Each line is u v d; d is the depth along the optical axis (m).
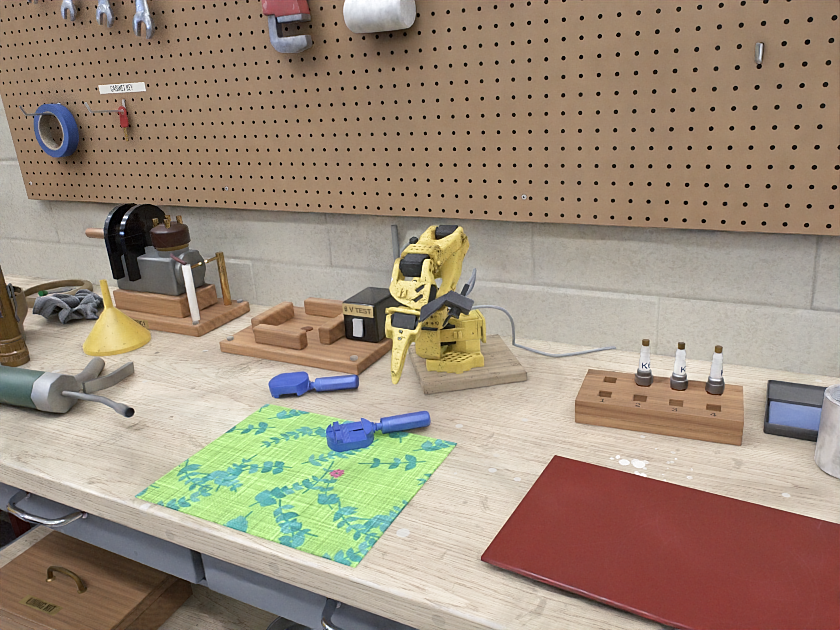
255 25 1.197
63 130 1.463
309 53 1.167
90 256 1.663
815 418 0.848
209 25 1.242
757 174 0.915
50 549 1.637
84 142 1.499
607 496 0.730
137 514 0.799
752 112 0.894
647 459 0.814
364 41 1.112
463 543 0.696
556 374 1.043
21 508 1.050
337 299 1.353
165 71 1.326
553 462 0.797
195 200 1.405
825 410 0.754
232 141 1.308
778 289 0.975
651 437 0.859
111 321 1.252
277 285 1.413
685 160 0.951
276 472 0.838
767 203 0.922
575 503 0.722
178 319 1.330
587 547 0.658
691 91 0.918
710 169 0.940
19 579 1.545
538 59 0.996
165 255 1.325
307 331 1.229
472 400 0.983
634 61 0.938
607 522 0.690
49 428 0.990
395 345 0.889
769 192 0.916
